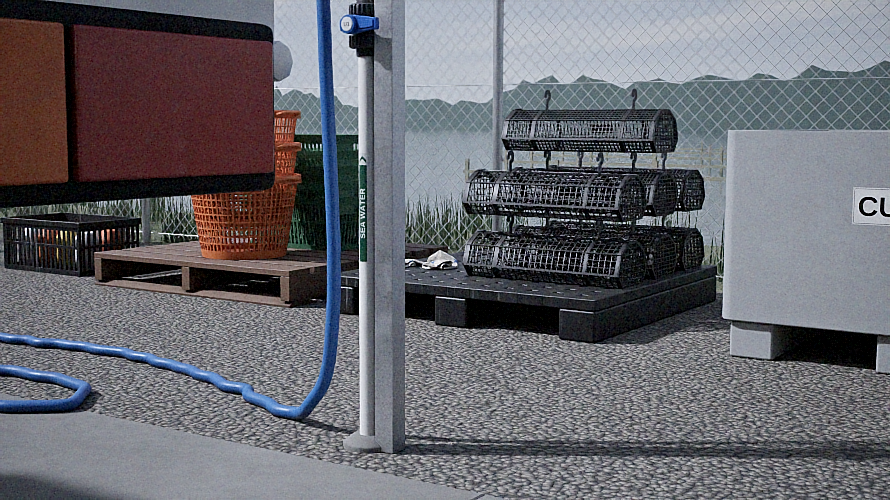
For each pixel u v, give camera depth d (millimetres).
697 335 4062
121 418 2893
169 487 2347
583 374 3422
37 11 497
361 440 2612
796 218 3517
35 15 497
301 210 5391
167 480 2393
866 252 3412
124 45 531
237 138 596
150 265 5479
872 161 3380
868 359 3656
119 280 5238
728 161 3630
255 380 3325
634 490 2339
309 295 4733
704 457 2572
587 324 3904
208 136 579
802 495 2311
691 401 3093
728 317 3664
